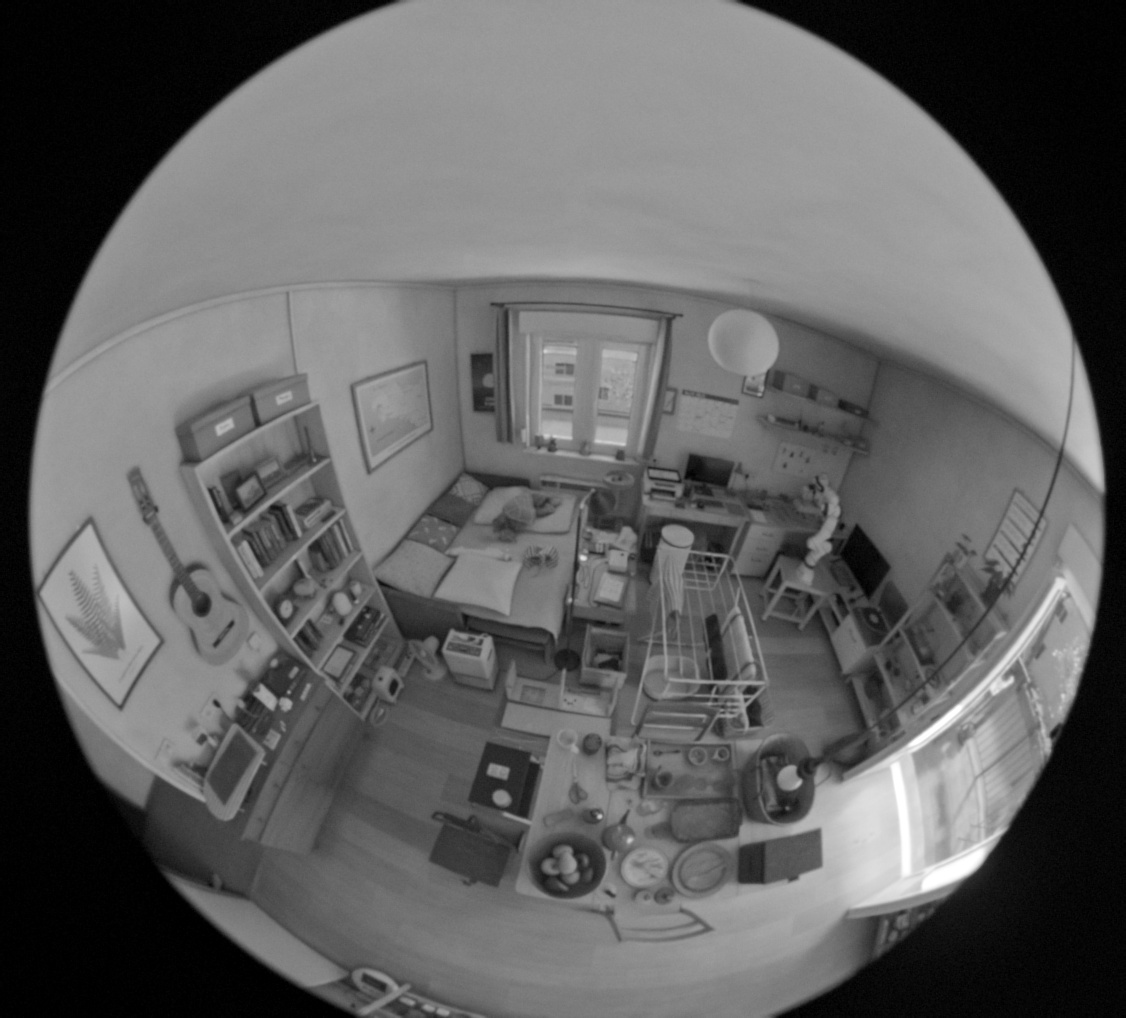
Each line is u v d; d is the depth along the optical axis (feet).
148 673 1.364
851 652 6.571
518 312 9.014
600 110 0.720
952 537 4.267
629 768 3.646
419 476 9.327
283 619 3.985
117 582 1.102
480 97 0.569
